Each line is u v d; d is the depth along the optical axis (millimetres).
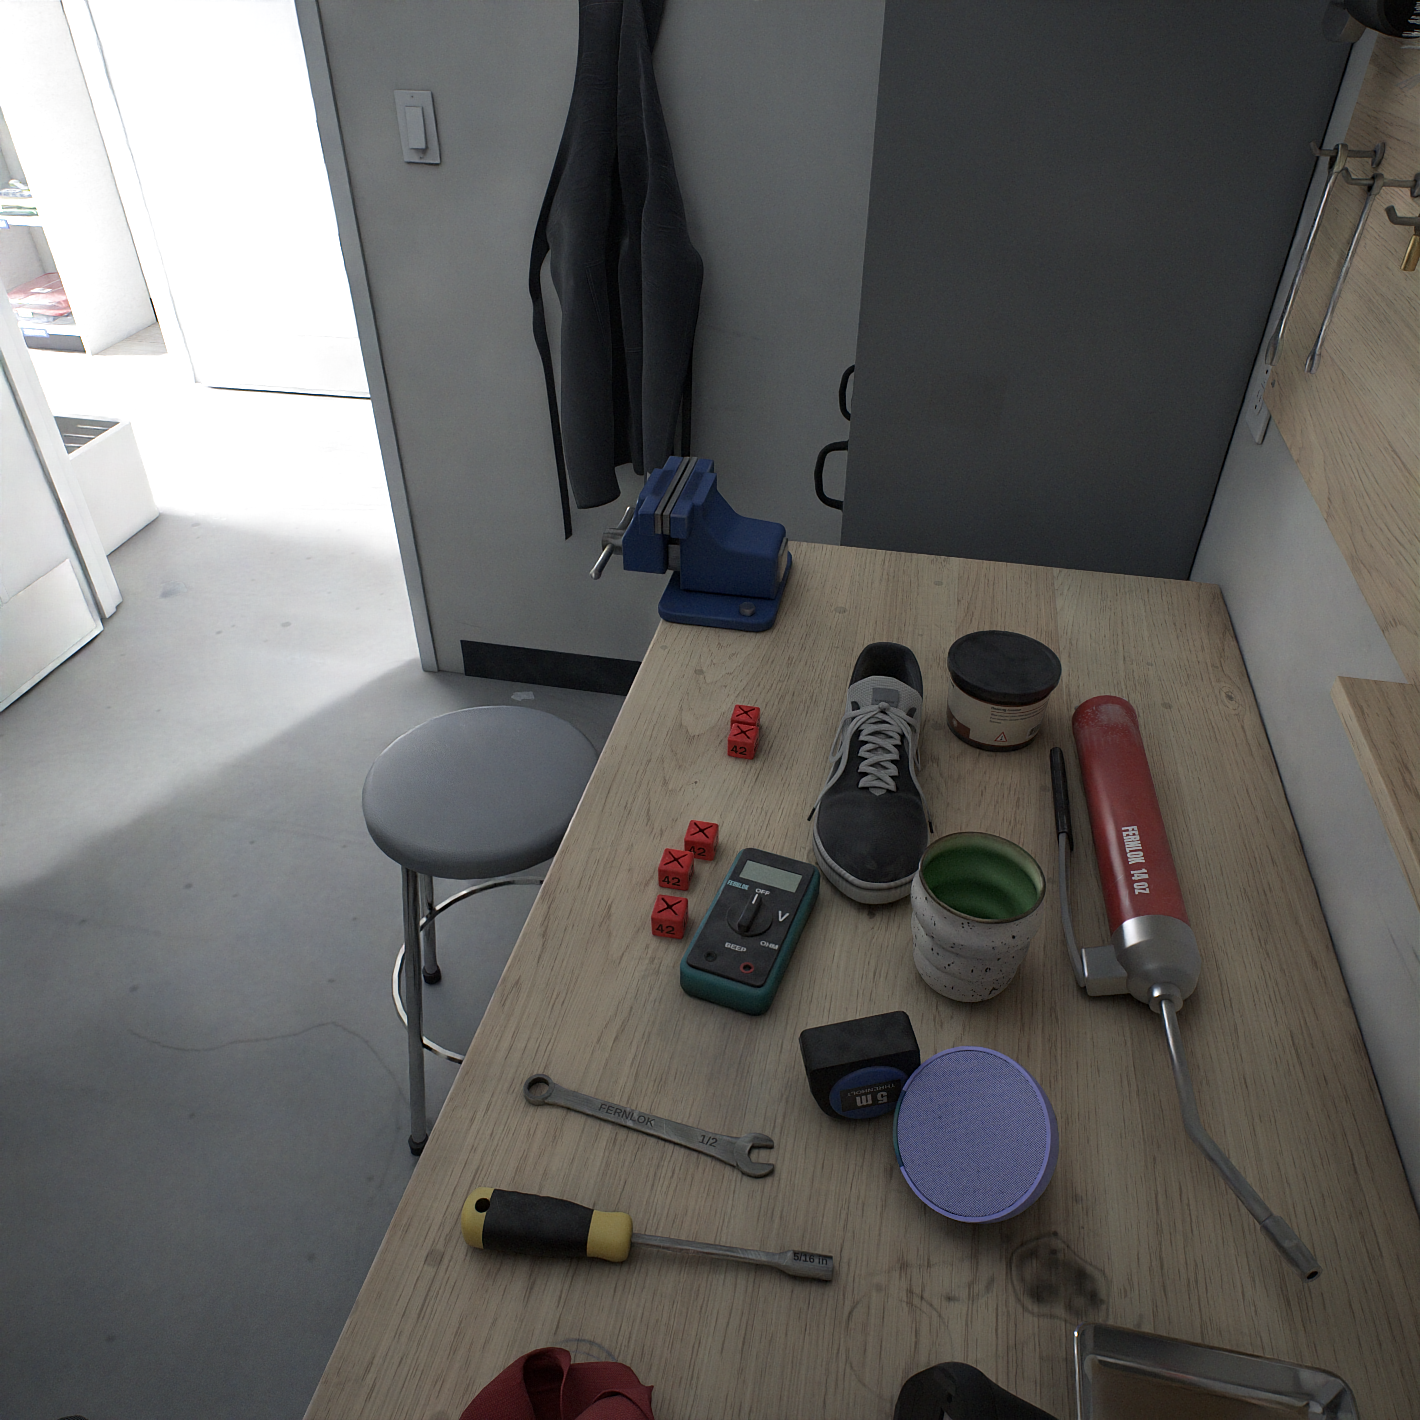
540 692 2607
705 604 1202
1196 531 1370
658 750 1024
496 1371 599
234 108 3521
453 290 2096
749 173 1863
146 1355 1439
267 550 3156
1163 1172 690
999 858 793
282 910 2058
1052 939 842
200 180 3679
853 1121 719
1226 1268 643
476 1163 695
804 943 839
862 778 899
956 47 1119
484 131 1912
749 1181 686
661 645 1163
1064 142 1149
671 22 1754
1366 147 932
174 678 2653
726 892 840
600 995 800
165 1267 1530
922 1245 654
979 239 1222
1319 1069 750
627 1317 621
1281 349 987
